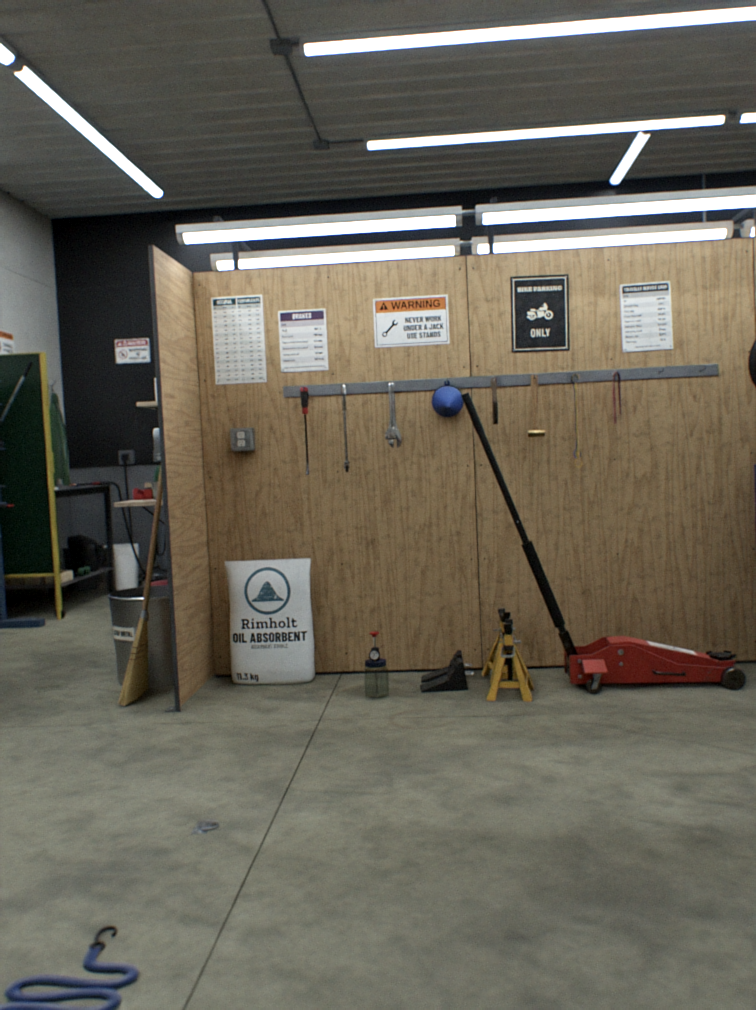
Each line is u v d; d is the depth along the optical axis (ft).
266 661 13.607
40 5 14.135
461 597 13.878
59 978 6.000
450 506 13.809
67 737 11.448
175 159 21.568
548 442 13.640
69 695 13.566
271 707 12.401
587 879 7.075
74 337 26.307
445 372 13.696
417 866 7.431
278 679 13.624
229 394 13.966
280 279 13.803
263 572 13.683
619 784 9.016
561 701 12.044
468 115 19.737
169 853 7.897
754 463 13.429
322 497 13.950
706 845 7.572
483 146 21.650
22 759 10.656
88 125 18.835
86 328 26.264
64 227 26.139
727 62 17.462
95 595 24.066
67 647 17.224
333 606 14.037
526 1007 5.491
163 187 23.703
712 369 13.381
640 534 13.616
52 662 15.944
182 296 13.314
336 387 13.820
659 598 13.651
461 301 13.615
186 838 8.196
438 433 13.758
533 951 6.098
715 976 5.720
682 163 23.786
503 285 13.555
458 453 13.752
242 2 14.329
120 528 26.537
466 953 6.111
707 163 23.789
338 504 13.938
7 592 22.645
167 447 12.296
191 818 8.652
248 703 12.659
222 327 13.906
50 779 9.924
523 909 6.660
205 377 13.979
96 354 26.287
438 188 25.035
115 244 26.055
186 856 7.821
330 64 16.739
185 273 13.523
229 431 14.000
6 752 10.950
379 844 7.883
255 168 22.504
